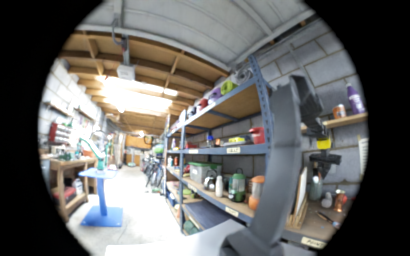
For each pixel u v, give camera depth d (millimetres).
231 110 895
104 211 875
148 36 527
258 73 431
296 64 531
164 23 465
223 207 520
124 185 2388
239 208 453
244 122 1031
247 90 580
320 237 96
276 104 145
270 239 60
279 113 134
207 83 1640
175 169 1683
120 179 2805
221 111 929
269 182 106
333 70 280
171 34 572
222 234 247
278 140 120
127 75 966
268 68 785
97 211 858
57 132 644
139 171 4726
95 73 965
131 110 2592
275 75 724
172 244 189
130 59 994
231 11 378
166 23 468
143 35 506
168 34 568
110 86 1277
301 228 177
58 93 578
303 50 445
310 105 121
